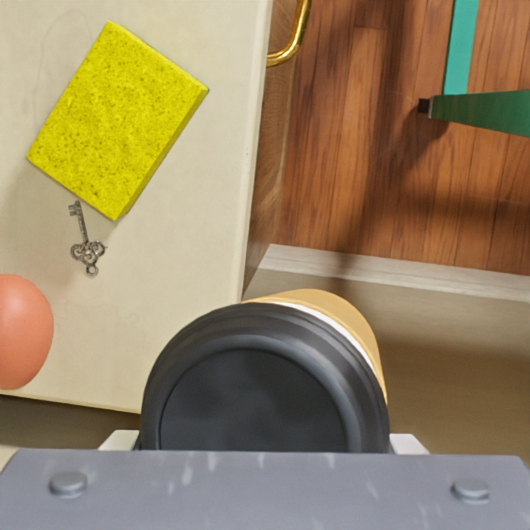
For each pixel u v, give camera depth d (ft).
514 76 4.397
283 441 0.645
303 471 0.455
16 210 1.766
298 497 0.425
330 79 4.500
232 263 1.742
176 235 1.740
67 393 1.845
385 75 4.465
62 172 1.633
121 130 1.599
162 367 0.663
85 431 2.115
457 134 4.492
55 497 0.420
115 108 1.592
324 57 4.478
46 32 1.677
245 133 1.680
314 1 4.422
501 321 3.731
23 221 1.769
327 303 0.792
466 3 3.709
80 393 1.842
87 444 2.042
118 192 1.631
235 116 1.674
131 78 1.580
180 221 1.733
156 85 1.577
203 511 0.408
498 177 4.518
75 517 0.401
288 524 0.397
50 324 1.707
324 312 0.732
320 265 4.319
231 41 1.643
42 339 1.684
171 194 1.723
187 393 0.660
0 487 0.430
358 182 4.604
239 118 1.674
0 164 1.748
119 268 1.769
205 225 1.729
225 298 1.759
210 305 1.766
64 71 1.691
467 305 3.970
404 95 4.477
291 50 2.022
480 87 4.427
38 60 1.691
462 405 2.603
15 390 1.857
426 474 0.454
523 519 0.406
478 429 2.419
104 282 1.780
